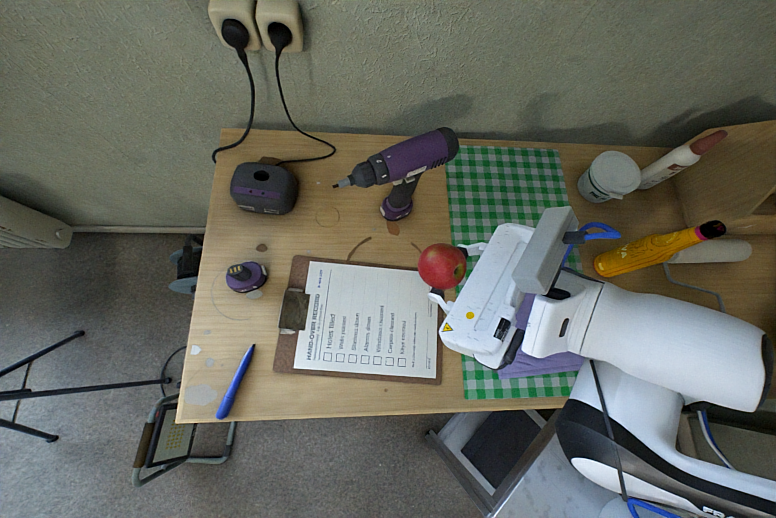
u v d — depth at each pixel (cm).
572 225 28.8
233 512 112.6
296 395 55.0
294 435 121.4
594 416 30.8
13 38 53.6
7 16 50.1
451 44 56.3
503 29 53.8
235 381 53.4
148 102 67.9
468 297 39.3
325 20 51.7
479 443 105.6
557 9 50.8
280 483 116.4
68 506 108.8
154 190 104.7
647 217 72.5
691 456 128.7
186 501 112.3
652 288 67.4
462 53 58.0
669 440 28.9
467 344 35.9
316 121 74.6
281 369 55.6
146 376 122.5
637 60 60.2
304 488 116.7
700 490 25.1
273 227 63.4
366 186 46.9
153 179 98.0
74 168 91.4
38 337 122.9
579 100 69.8
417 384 57.3
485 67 61.0
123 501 110.6
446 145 47.5
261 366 55.8
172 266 135.6
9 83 62.4
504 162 73.1
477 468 101.6
